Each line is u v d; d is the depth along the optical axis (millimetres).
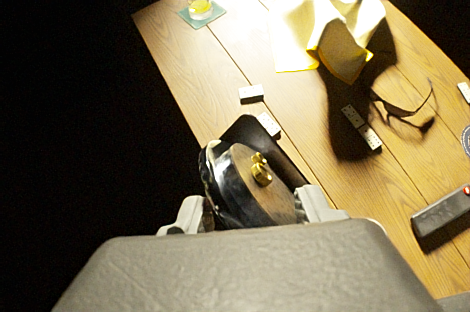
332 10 465
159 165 1615
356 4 582
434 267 417
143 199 1549
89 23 2134
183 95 576
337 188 482
